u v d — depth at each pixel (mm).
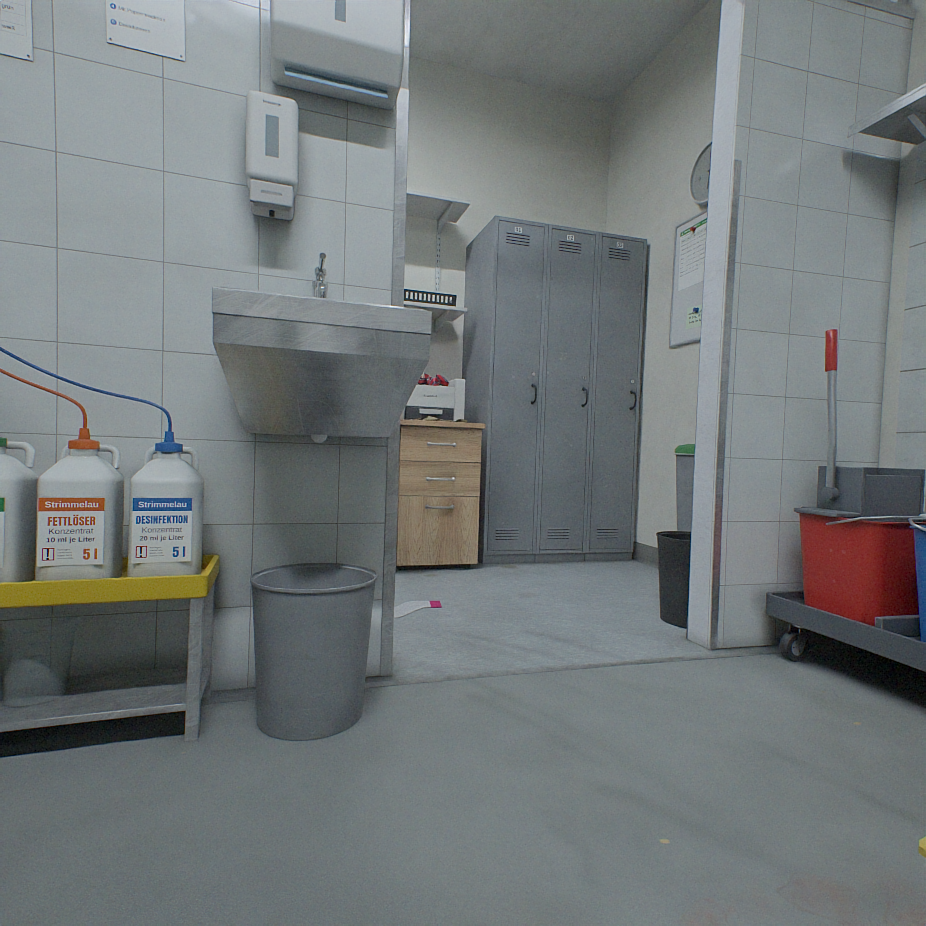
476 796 1014
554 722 1295
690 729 1292
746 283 1818
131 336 1323
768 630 1888
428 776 1069
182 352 1354
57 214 1276
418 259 3379
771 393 1861
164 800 985
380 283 1483
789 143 1844
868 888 851
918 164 1924
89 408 1304
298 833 908
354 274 1463
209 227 1363
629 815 980
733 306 1807
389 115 1477
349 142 1450
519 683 1501
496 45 3224
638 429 3324
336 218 1446
